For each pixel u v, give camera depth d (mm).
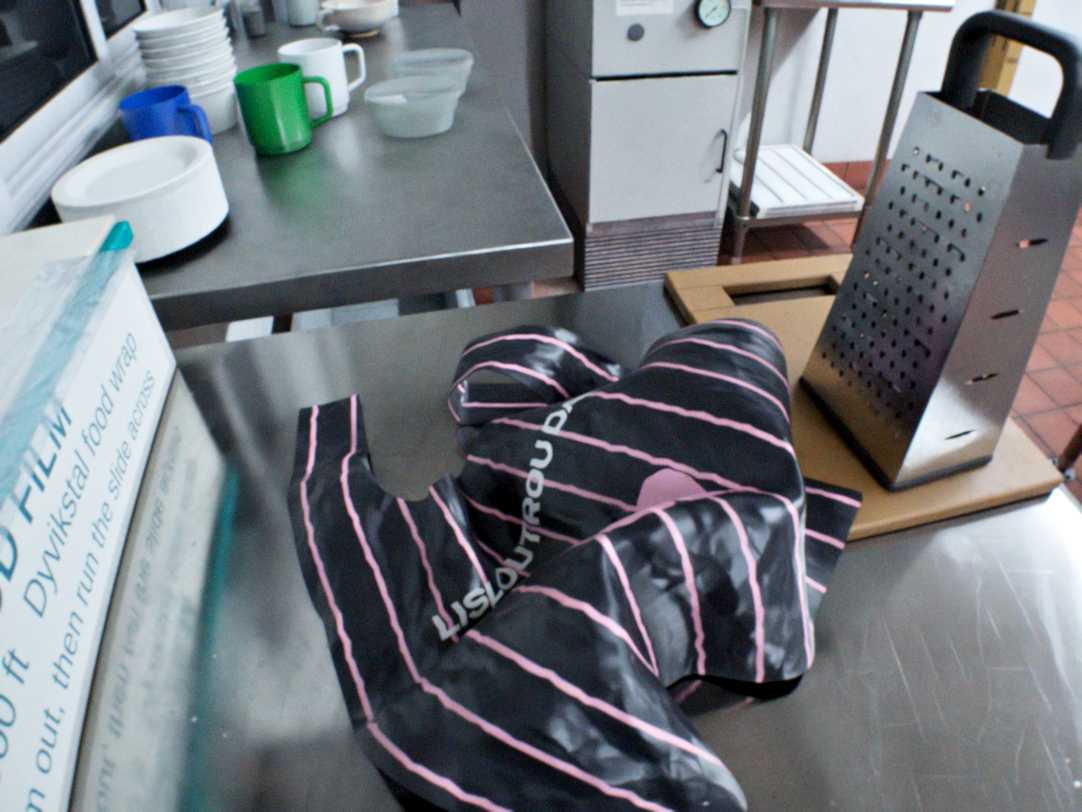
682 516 277
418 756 245
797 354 484
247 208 663
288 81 720
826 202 2177
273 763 286
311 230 621
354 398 467
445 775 241
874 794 271
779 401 333
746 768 284
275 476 418
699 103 1828
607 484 345
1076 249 2459
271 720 301
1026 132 314
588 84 1750
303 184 701
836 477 395
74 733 283
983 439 384
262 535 384
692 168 1956
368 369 497
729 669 306
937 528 379
